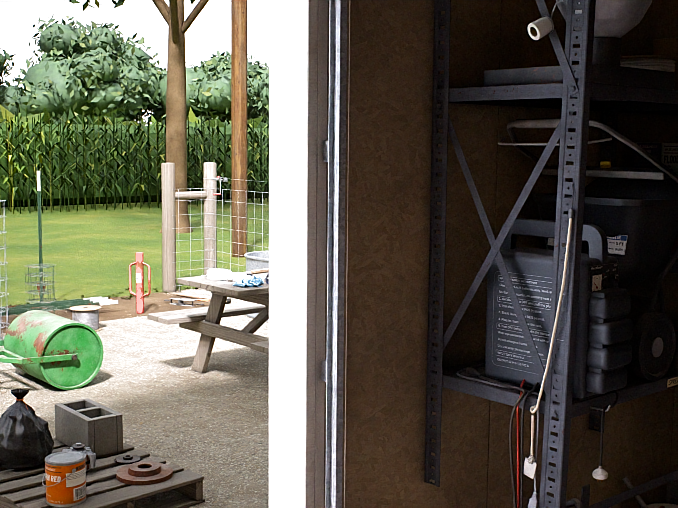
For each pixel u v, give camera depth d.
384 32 2.779
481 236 3.145
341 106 2.567
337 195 2.591
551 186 3.366
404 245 2.915
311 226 2.661
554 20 3.290
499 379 2.885
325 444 2.780
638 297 3.023
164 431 5.503
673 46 3.364
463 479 3.203
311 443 2.737
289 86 2.725
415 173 2.917
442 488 3.137
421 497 3.074
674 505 3.817
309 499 2.752
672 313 3.990
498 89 2.736
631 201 2.851
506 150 3.187
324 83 2.645
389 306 2.898
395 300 2.912
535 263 2.745
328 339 2.682
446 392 3.105
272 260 2.845
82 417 4.682
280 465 2.885
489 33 3.077
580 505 2.722
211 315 6.752
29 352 6.376
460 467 3.187
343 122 2.577
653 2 3.680
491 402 3.261
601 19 2.540
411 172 2.905
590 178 3.515
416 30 2.862
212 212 10.915
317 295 2.701
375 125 2.790
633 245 2.904
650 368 2.905
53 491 4.020
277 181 2.799
